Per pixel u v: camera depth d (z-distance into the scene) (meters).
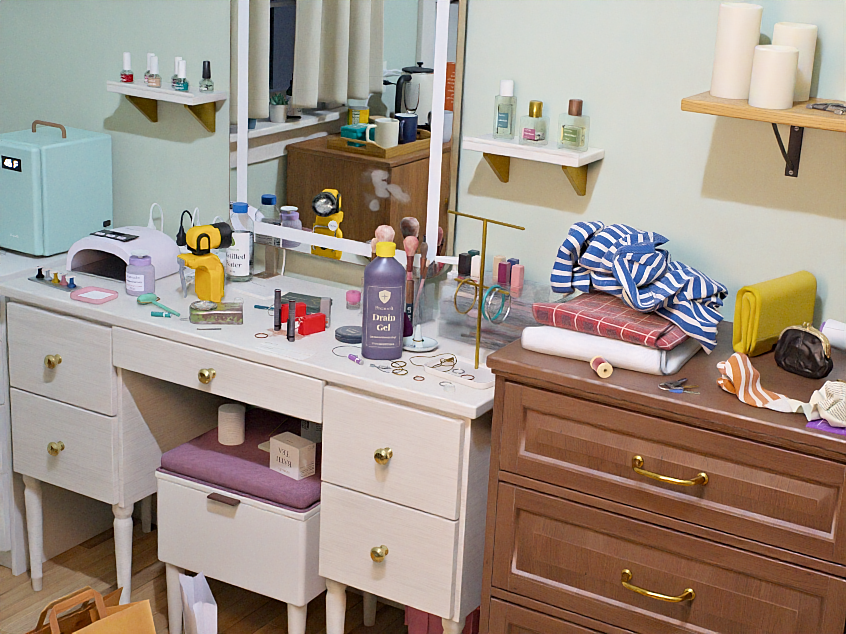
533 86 2.916
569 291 2.641
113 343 3.025
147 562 3.562
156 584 3.459
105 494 3.147
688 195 2.800
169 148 3.452
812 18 2.598
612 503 2.488
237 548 3.023
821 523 2.301
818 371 2.470
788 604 2.362
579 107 2.802
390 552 2.773
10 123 3.707
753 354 2.582
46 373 3.153
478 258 2.871
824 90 2.617
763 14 2.641
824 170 2.651
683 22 2.723
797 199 2.690
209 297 3.085
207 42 3.317
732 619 2.420
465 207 3.066
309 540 2.953
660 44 2.757
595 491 2.497
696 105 2.528
